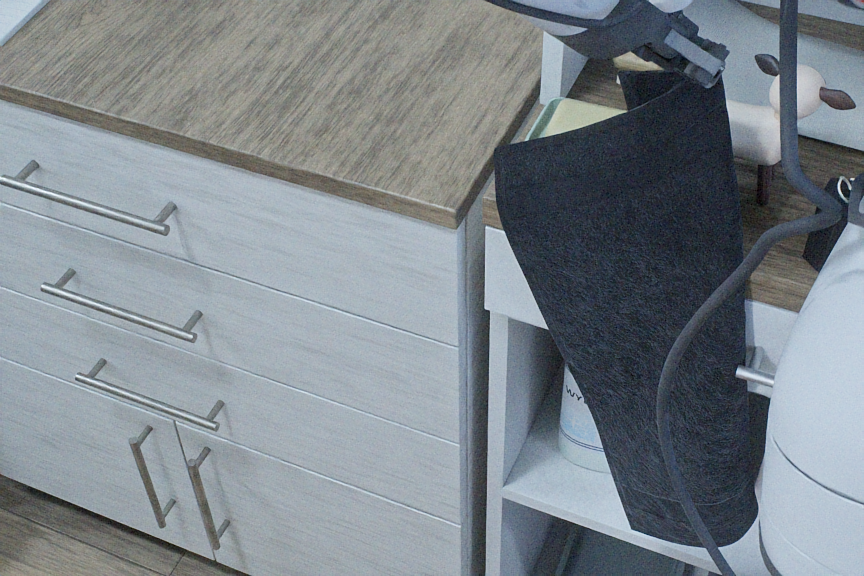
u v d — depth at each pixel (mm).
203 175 1064
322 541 1463
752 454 1271
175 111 1053
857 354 364
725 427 948
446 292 1034
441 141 1015
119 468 1564
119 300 1272
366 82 1077
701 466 984
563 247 928
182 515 1583
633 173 866
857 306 369
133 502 1620
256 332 1203
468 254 1020
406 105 1052
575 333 992
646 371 982
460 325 1066
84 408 1485
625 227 888
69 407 1501
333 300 1111
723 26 1067
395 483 1294
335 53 1109
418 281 1040
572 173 892
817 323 383
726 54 709
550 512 1242
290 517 1455
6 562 1718
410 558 1398
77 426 1529
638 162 860
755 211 916
